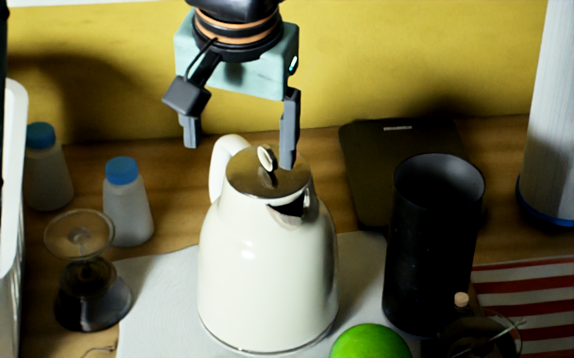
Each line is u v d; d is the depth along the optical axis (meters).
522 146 1.609
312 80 1.563
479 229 1.465
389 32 1.538
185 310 1.322
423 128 1.597
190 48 0.860
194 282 1.358
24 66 1.462
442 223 1.197
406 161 1.251
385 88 1.596
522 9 1.556
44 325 1.290
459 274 1.260
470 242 1.241
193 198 1.477
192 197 1.478
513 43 1.589
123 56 1.481
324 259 1.225
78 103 1.513
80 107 1.518
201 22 0.837
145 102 1.533
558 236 1.465
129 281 1.352
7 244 1.078
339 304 1.318
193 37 0.855
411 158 1.255
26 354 1.256
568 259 1.426
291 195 1.170
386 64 1.570
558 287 1.388
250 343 1.247
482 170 1.560
